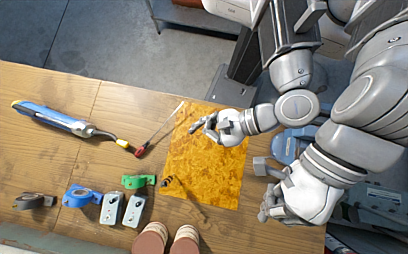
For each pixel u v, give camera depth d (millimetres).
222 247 519
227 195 541
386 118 115
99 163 560
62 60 1570
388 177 1397
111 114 585
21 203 475
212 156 561
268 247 518
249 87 1237
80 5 1661
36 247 457
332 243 674
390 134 122
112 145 569
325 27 391
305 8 217
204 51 1579
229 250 518
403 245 1151
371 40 160
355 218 1023
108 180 551
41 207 539
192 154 562
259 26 279
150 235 458
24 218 534
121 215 534
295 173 183
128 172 555
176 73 1546
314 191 159
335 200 154
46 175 554
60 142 571
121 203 527
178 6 1390
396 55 128
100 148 567
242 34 786
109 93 597
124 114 585
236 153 562
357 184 1159
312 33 213
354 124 134
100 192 545
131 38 1603
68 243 495
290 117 213
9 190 547
